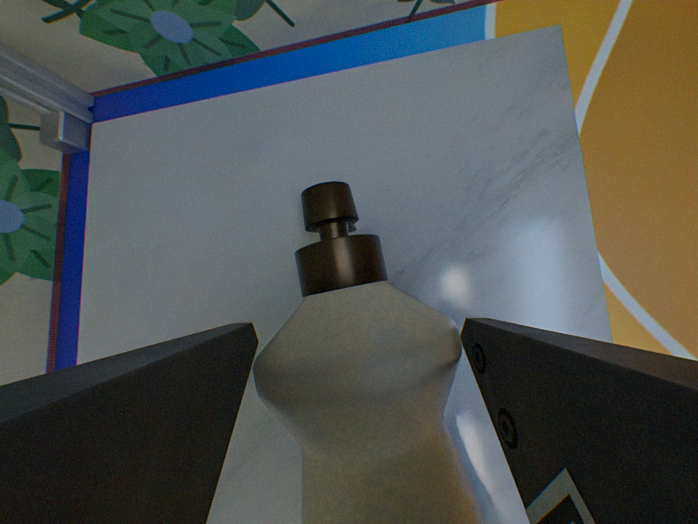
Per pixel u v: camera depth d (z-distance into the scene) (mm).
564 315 121
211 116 171
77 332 178
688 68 124
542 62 134
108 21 144
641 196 122
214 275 159
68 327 180
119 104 192
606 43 132
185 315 160
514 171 131
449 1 143
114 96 194
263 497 139
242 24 150
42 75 168
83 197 190
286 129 159
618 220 123
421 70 146
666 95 124
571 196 125
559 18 137
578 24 135
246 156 163
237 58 171
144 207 174
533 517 58
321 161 153
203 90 178
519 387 62
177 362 52
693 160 119
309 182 153
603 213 124
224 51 166
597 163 127
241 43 161
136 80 184
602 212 124
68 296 183
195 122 173
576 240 123
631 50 129
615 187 124
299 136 157
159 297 165
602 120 128
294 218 152
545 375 54
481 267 130
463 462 123
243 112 167
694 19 125
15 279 164
